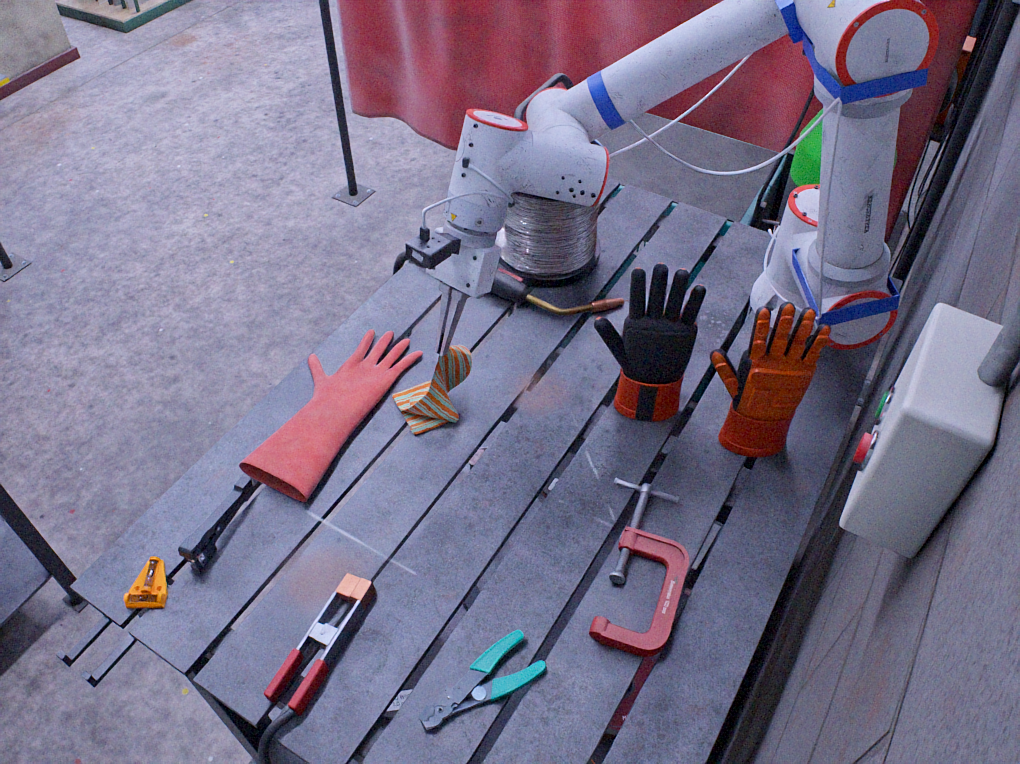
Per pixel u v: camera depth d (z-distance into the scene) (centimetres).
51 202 303.1
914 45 83.5
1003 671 30.1
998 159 120.2
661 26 195.7
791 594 178.8
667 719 91.9
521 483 114.3
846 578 93.9
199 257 279.9
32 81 370.0
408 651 97.4
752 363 105.7
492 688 93.5
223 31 404.1
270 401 124.0
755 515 110.9
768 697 121.3
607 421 122.0
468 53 233.3
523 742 90.1
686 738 90.4
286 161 320.7
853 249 106.9
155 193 306.3
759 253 149.3
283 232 289.4
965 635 37.4
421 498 112.4
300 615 100.3
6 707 172.6
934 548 53.2
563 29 213.6
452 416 119.7
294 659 94.3
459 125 252.2
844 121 93.5
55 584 194.2
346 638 98.0
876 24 81.6
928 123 180.1
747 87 200.3
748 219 171.4
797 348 103.0
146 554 105.6
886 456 52.4
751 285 143.2
